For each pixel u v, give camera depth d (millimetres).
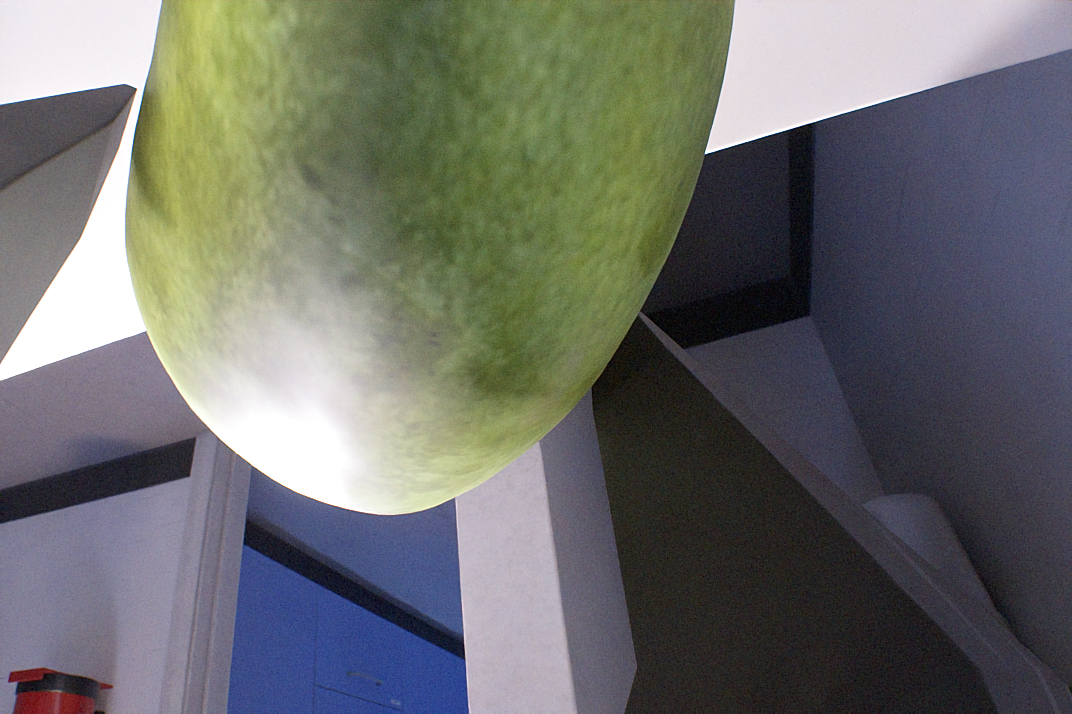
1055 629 609
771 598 88
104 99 76
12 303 66
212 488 1568
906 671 73
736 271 1374
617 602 449
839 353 1191
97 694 1302
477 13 55
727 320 1384
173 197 78
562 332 83
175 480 1611
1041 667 77
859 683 77
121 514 1612
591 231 73
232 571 1546
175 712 1283
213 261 78
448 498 122
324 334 79
